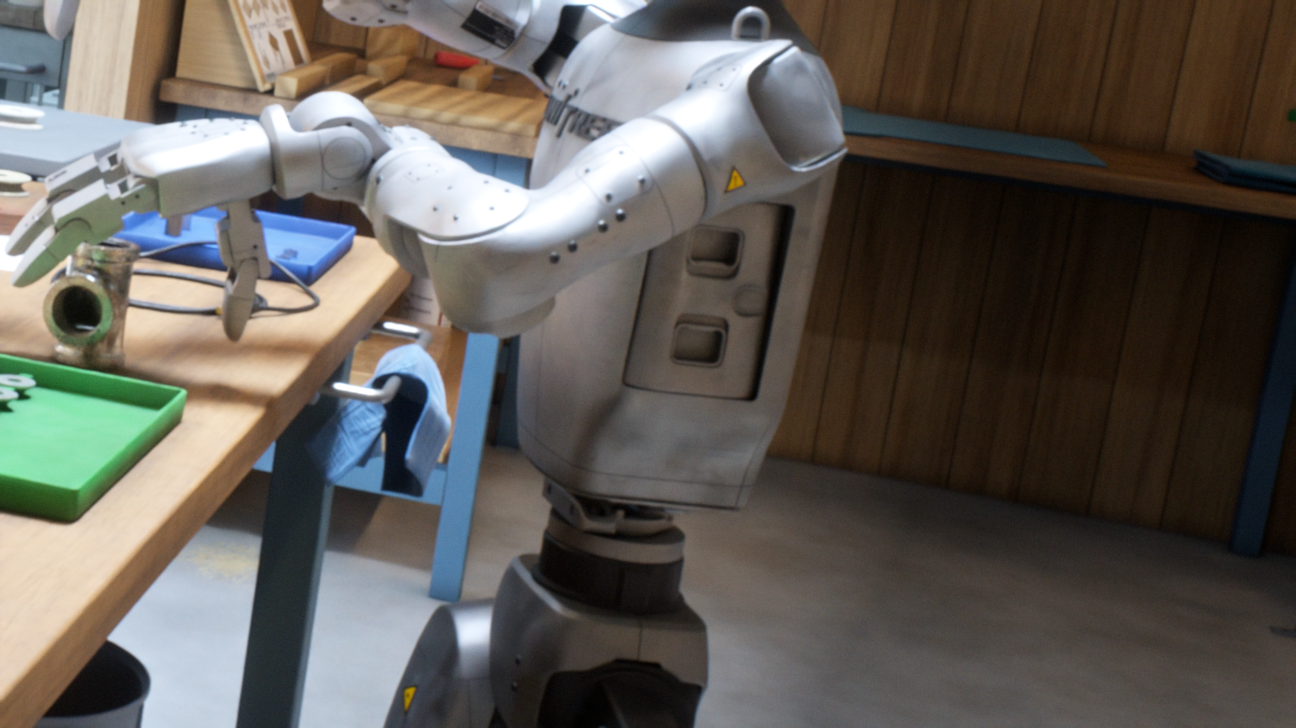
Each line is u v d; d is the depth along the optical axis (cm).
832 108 135.2
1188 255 511.4
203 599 384.0
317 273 184.3
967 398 526.4
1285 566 502.8
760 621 413.3
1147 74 509.0
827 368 533.2
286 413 149.4
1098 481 521.6
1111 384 518.5
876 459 533.0
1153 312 514.5
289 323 167.1
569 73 152.6
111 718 191.2
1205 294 511.5
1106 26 509.9
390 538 432.5
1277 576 493.7
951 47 518.2
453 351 486.6
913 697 384.6
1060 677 406.1
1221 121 506.6
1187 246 511.2
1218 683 415.6
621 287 141.6
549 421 149.2
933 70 519.7
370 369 416.3
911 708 379.1
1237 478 514.5
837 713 371.8
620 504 155.0
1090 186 445.8
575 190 128.3
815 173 131.7
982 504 519.9
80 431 128.8
